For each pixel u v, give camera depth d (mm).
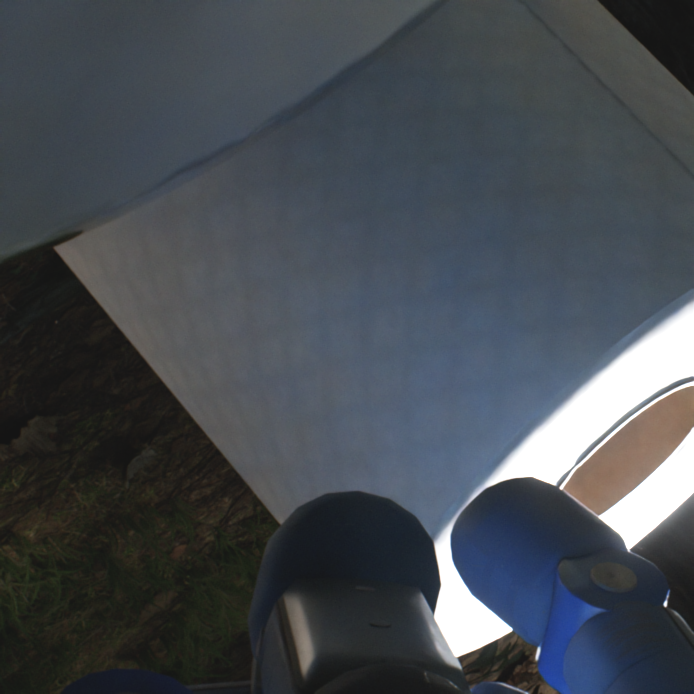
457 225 350
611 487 417
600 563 274
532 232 349
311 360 356
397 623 194
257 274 361
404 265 350
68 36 262
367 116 359
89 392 2383
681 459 427
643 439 419
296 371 359
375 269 351
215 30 284
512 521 279
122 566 2752
